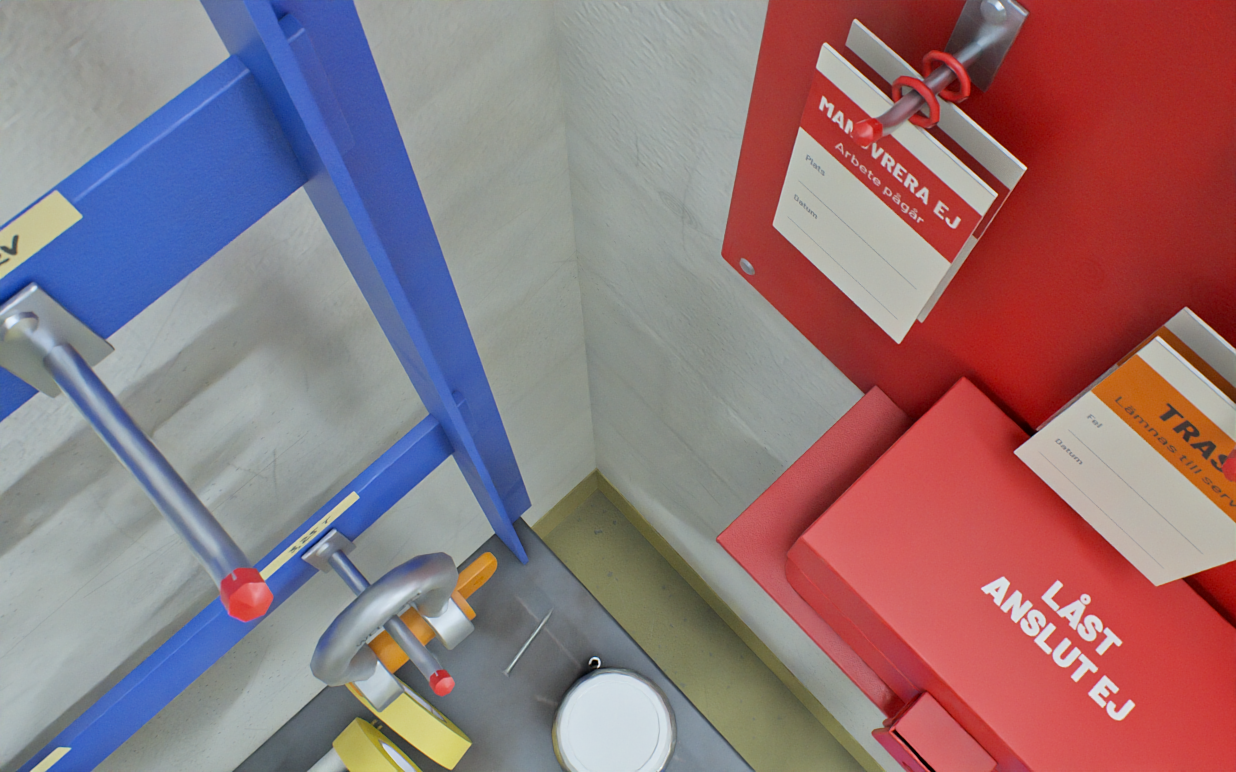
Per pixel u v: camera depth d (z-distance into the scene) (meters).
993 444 0.495
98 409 0.259
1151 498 0.401
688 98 0.568
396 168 0.338
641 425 1.168
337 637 0.493
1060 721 0.462
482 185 0.709
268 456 0.771
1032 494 0.489
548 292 0.933
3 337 0.248
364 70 0.292
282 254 0.600
